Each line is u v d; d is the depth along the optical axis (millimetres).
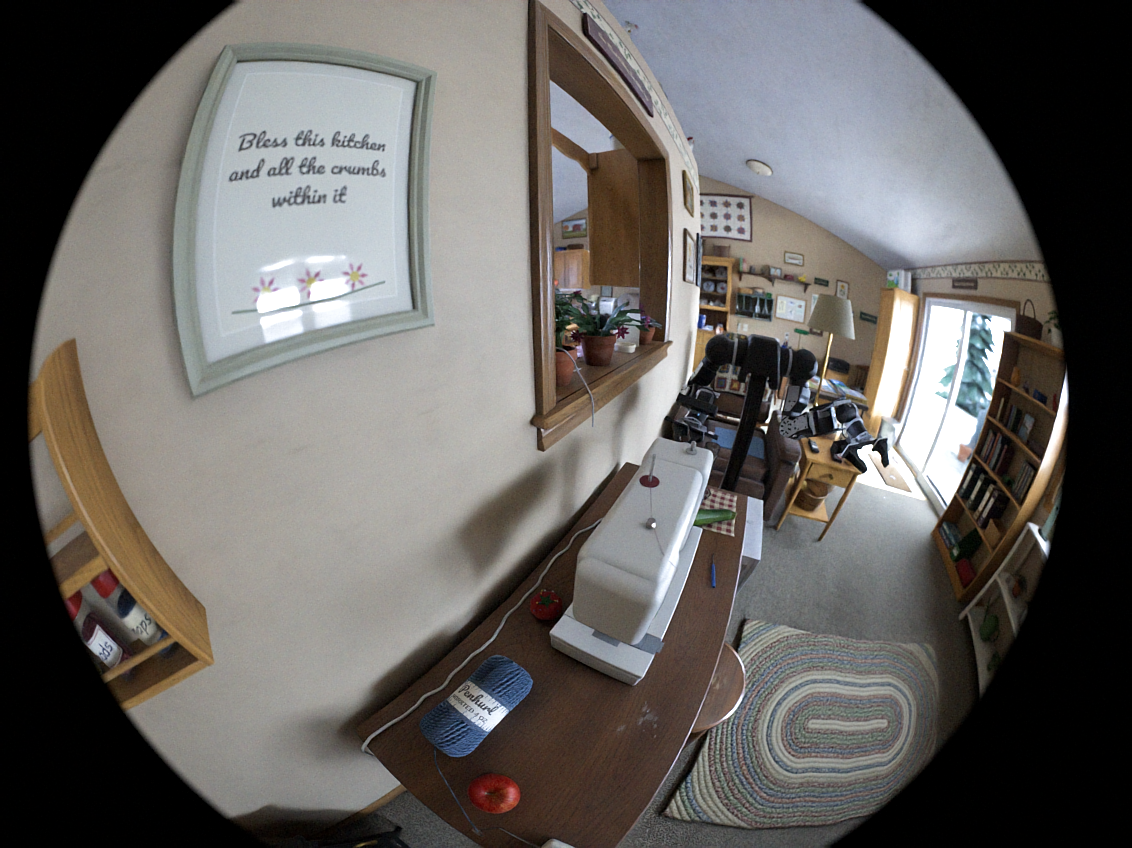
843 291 2758
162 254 62
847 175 1141
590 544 348
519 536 595
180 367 106
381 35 95
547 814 138
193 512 120
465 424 406
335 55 76
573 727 293
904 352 1778
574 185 3772
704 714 407
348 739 231
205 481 134
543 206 403
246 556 167
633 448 1202
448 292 330
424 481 363
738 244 3572
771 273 3371
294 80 69
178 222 59
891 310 1780
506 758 237
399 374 303
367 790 216
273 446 195
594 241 1348
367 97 139
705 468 486
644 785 173
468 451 422
